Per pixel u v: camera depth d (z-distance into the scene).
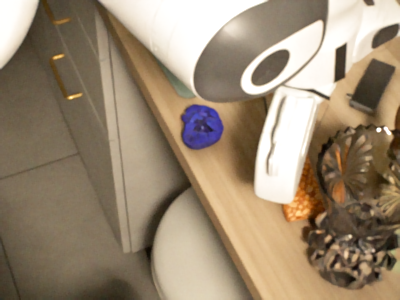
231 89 0.463
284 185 0.601
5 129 1.992
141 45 0.920
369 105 0.844
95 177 1.660
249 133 0.826
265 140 0.584
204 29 0.439
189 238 1.171
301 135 0.583
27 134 1.981
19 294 1.661
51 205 1.827
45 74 2.133
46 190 1.858
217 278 1.122
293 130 0.586
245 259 0.718
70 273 1.701
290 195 0.610
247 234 0.738
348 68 0.574
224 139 0.820
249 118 0.841
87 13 1.133
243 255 0.721
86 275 1.698
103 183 1.562
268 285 0.699
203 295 1.110
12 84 2.106
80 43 1.284
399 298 0.690
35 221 1.795
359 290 0.696
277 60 0.463
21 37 0.312
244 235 0.737
